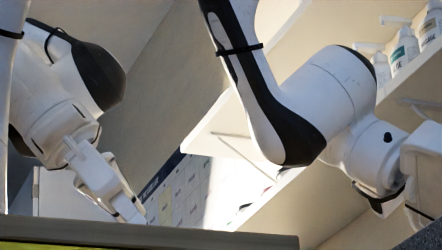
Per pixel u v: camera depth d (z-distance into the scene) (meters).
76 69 1.464
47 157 1.347
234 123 2.459
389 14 2.065
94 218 3.670
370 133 1.396
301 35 2.121
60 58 1.499
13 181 4.711
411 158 1.331
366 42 2.157
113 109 4.003
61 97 1.371
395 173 1.412
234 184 2.819
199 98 3.152
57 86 1.389
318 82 1.346
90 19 3.548
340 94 1.348
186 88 3.269
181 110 3.287
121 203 1.300
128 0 3.456
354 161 1.399
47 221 0.665
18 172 4.627
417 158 1.331
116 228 0.677
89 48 1.477
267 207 2.114
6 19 0.916
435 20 1.775
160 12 3.530
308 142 1.321
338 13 2.053
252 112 1.339
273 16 2.720
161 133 3.440
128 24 3.588
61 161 1.361
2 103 0.903
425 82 1.674
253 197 2.697
